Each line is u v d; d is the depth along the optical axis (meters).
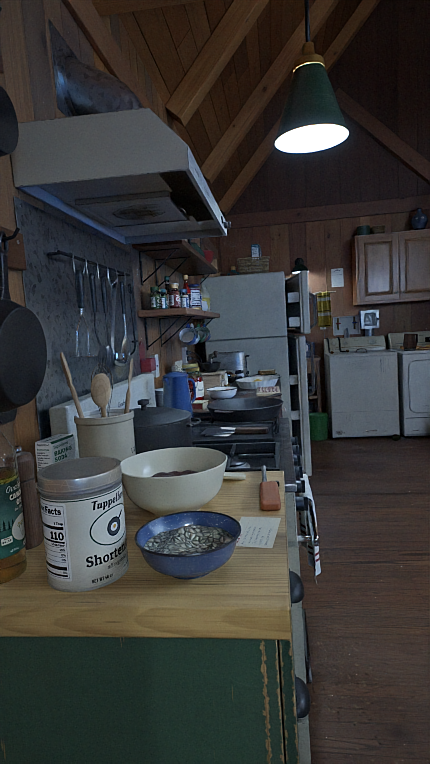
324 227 5.833
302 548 2.813
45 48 1.487
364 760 1.466
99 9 1.883
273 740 0.674
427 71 5.524
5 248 1.107
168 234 2.099
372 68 5.588
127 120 1.199
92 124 1.211
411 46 5.518
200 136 3.991
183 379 1.988
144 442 1.304
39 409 1.307
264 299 3.609
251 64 3.921
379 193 5.719
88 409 1.432
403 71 5.553
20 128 1.234
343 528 3.048
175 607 0.659
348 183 5.747
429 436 5.204
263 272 3.690
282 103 5.344
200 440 1.587
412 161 5.558
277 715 0.670
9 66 1.273
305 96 1.734
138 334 2.287
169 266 2.978
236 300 3.635
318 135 1.935
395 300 5.537
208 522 0.826
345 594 2.323
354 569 2.546
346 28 5.422
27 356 1.131
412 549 2.726
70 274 1.551
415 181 5.658
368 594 2.312
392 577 2.449
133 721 0.697
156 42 2.640
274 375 3.334
